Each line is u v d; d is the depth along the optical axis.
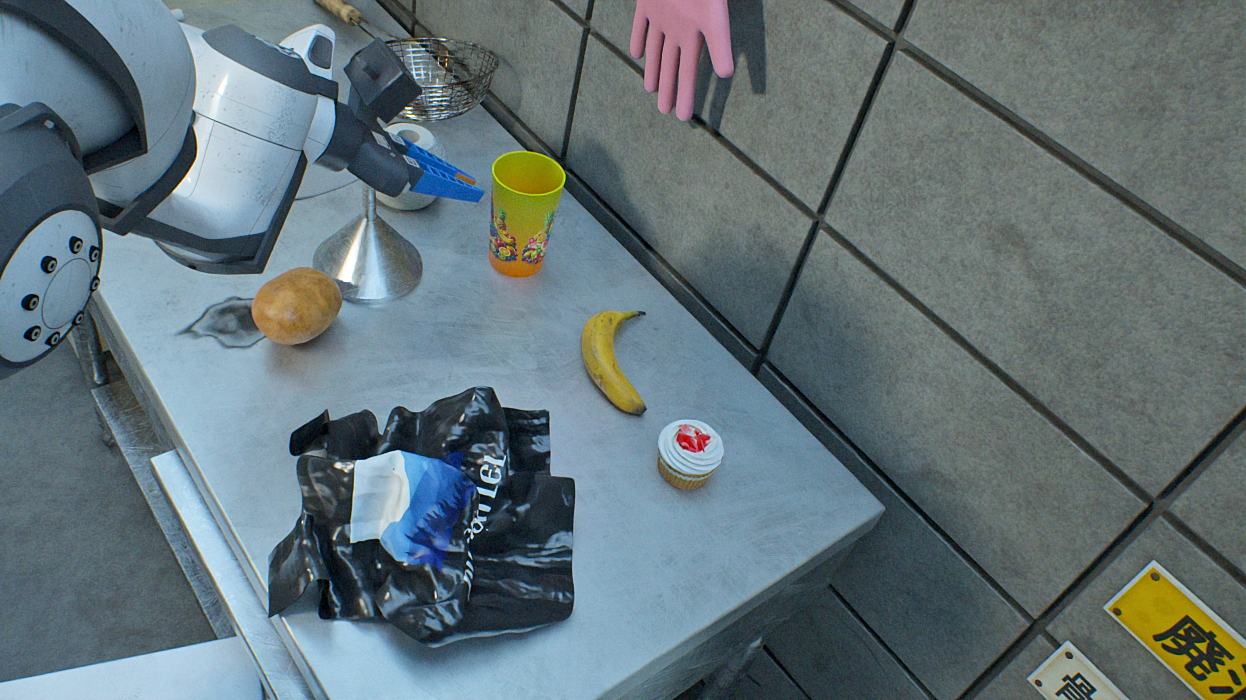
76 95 0.456
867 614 1.123
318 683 0.764
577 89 1.238
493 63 1.356
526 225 1.073
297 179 0.796
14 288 0.373
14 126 0.390
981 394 0.892
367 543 0.823
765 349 1.126
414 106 1.329
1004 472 0.901
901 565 1.051
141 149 0.507
